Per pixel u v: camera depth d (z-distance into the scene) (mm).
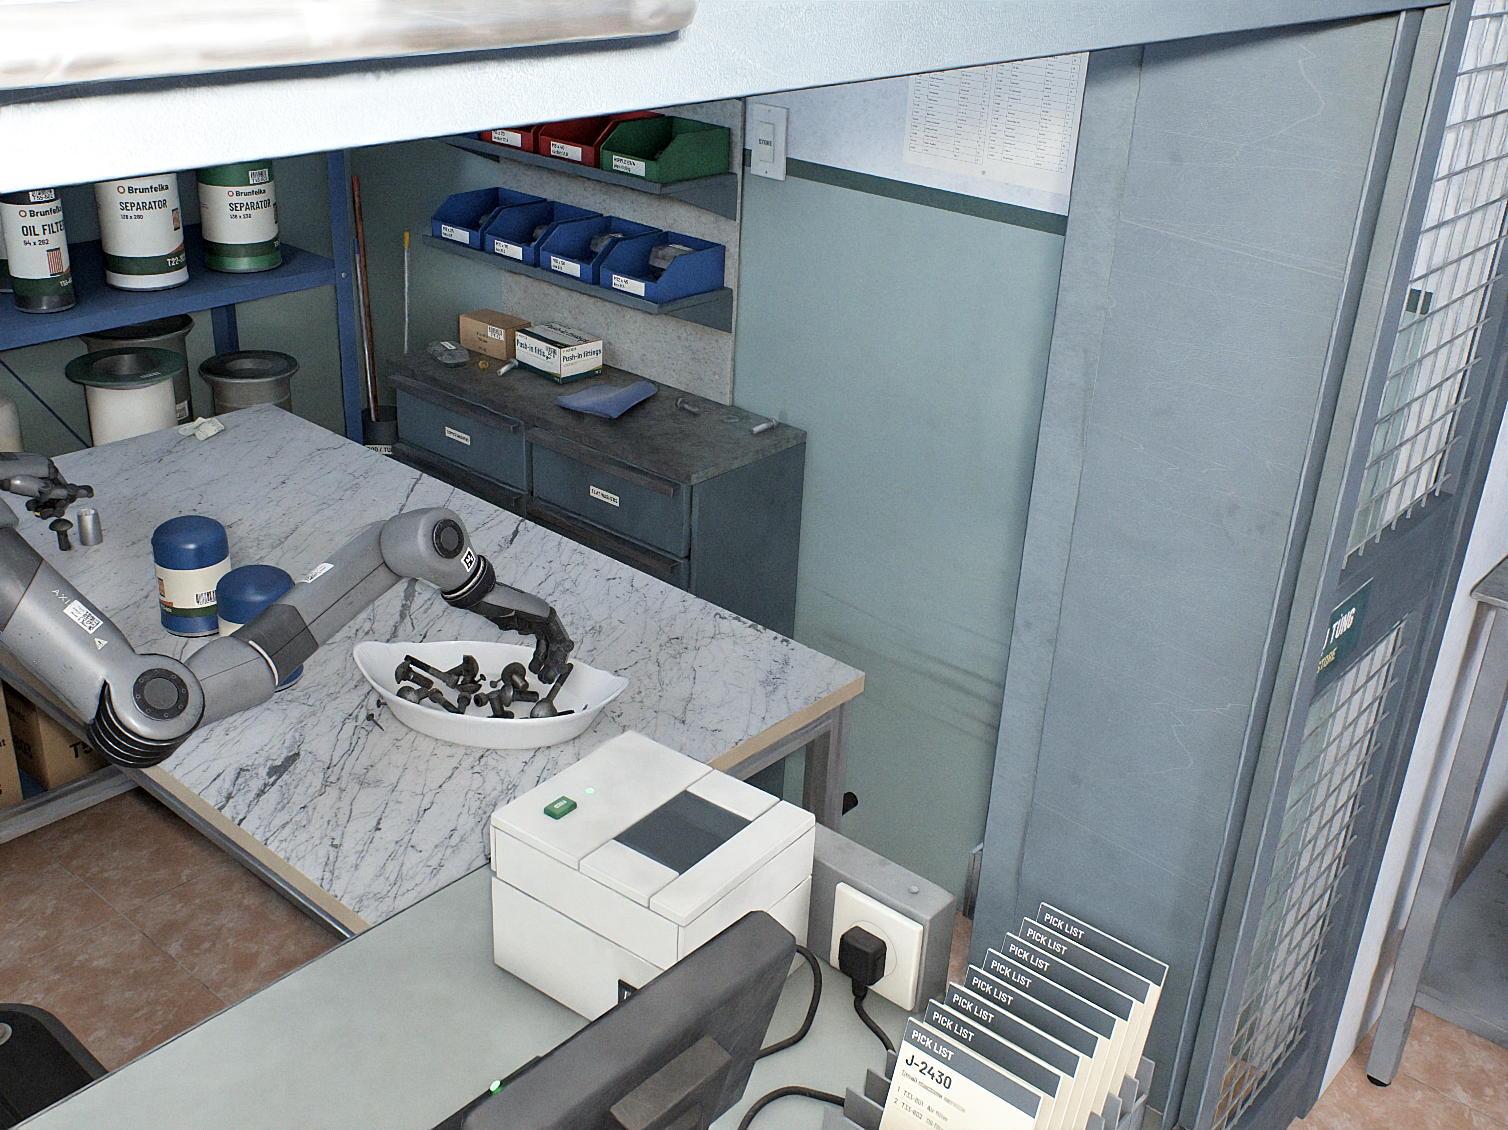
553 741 1763
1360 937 2283
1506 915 2526
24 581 1412
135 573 2117
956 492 2537
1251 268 927
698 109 2630
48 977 2546
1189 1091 1147
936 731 2725
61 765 2793
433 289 3286
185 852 2866
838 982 1290
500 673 1893
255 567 1837
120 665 1434
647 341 2882
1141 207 961
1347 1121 2394
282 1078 1163
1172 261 958
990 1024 1057
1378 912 2328
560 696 1853
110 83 277
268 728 1779
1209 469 985
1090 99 969
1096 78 962
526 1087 831
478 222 2992
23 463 2076
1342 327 882
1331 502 937
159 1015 2479
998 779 1188
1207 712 1040
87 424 3065
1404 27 808
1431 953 2367
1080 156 985
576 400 2766
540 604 1767
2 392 2914
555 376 2865
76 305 2560
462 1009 1239
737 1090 1033
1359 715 1928
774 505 2699
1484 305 1789
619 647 1994
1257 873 1024
